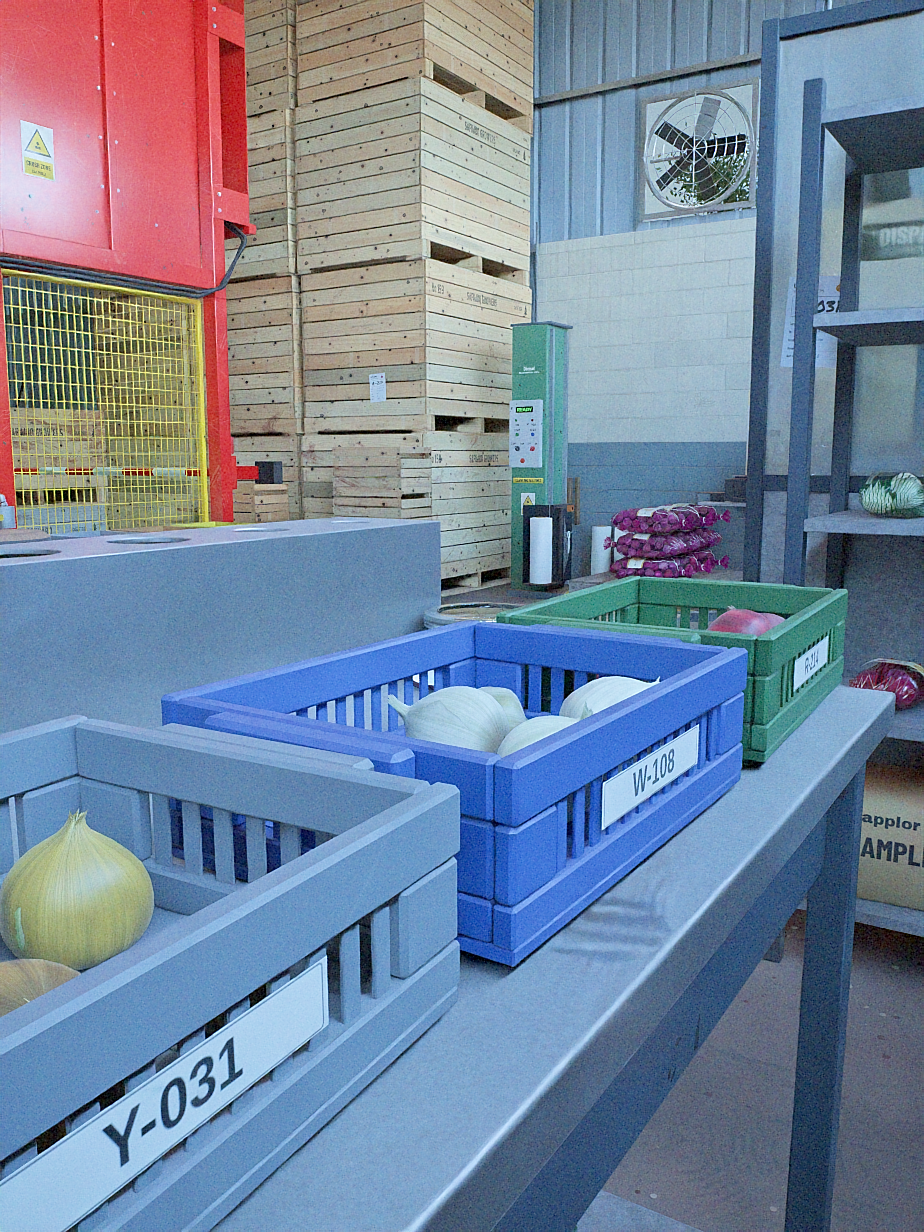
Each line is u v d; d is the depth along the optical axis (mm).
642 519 6786
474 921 432
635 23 8010
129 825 465
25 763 454
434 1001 379
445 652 731
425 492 7241
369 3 7182
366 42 7241
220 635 826
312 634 924
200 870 454
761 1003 1992
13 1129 216
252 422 8294
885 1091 1706
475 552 8135
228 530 953
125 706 749
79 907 388
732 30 7592
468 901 432
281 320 7983
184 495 8863
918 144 2000
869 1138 1587
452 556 7850
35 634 680
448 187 7385
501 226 8051
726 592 996
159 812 461
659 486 8289
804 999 989
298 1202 301
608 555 8454
